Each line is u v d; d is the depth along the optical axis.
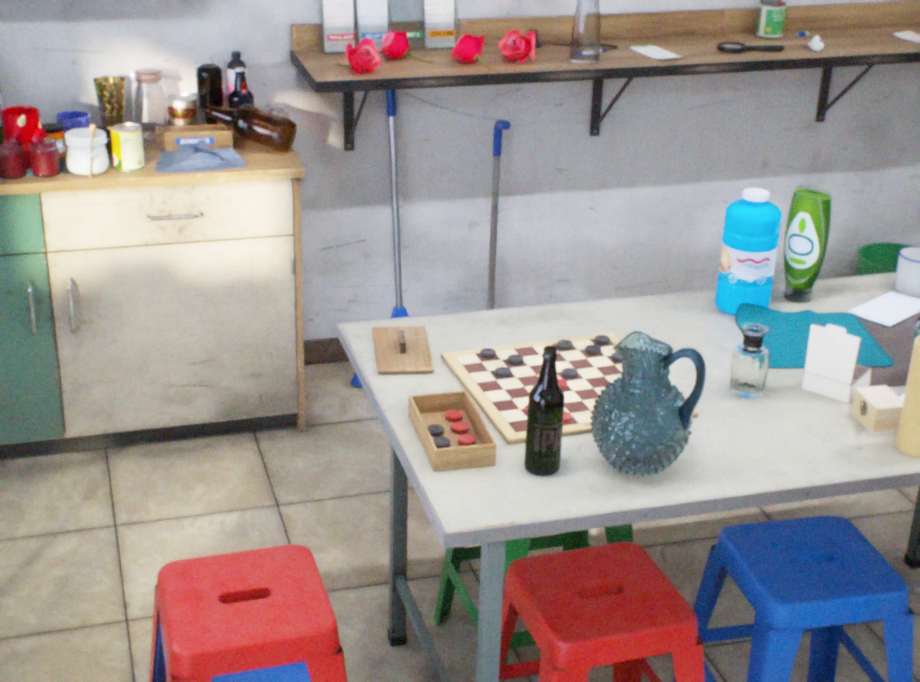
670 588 2.503
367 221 4.180
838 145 4.520
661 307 2.923
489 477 2.271
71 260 3.535
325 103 3.994
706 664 2.732
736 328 2.835
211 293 3.674
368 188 4.137
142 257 3.582
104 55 3.773
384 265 4.255
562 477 2.277
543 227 4.350
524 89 4.142
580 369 2.621
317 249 4.173
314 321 4.269
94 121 3.838
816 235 2.891
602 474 2.289
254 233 3.638
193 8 3.785
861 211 4.650
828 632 2.911
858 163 4.569
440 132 4.126
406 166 4.141
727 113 4.361
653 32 4.161
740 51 3.992
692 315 2.889
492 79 3.718
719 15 4.197
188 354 3.729
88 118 3.730
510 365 2.629
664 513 2.213
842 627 2.855
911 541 3.371
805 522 2.718
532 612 2.443
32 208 3.454
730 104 4.351
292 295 3.740
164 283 3.627
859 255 4.533
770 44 4.098
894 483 2.318
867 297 2.999
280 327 3.769
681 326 2.837
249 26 3.845
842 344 2.520
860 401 2.471
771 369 2.665
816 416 2.495
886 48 4.077
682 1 4.165
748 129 4.405
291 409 3.883
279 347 3.793
